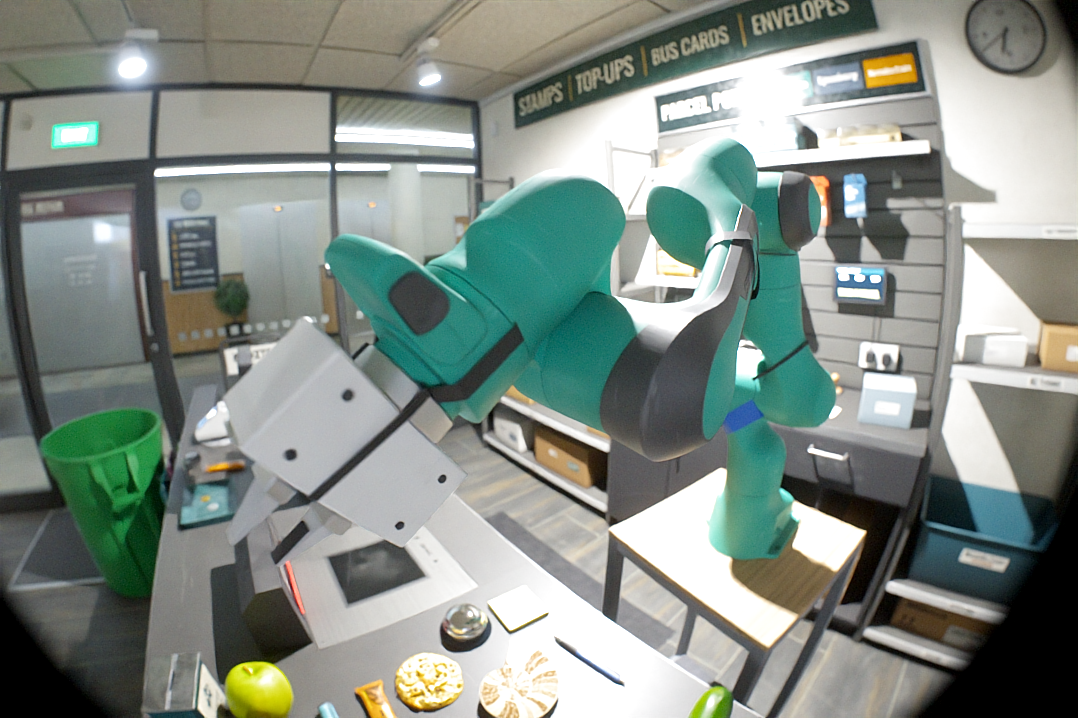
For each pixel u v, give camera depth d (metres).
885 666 0.713
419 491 0.221
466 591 0.620
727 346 0.232
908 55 0.975
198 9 1.329
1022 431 0.722
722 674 0.938
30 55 1.079
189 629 0.427
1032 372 0.570
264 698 0.299
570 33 2.099
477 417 0.220
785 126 1.326
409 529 0.220
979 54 0.757
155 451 1.372
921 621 0.719
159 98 1.936
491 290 0.223
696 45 1.698
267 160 2.388
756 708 0.764
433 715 0.363
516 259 0.237
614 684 0.403
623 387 0.229
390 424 0.190
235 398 0.174
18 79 1.220
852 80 1.174
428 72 2.028
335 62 2.212
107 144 1.767
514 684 0.402
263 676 0.324
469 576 0.660
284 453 0.158
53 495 1.478
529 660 0.440
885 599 0.924
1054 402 0.636
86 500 1.030
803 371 0.548
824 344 1.387
